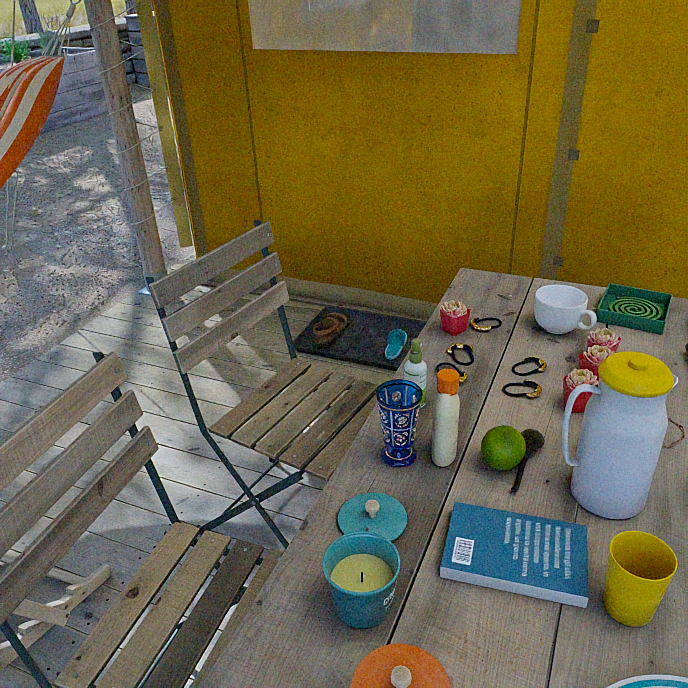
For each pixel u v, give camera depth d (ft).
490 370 4.294
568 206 8.164
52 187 16.069
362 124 8.709
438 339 4.649
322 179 9.362
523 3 7.264
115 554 6.235
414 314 9.869
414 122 8.415
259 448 5.179
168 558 4.281
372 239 9.533
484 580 2.852
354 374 8.658
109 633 3.827
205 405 8.202
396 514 3.211
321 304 10.288
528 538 3.001
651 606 2.592
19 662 5.321
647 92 7.207
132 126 9.554
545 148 7.933
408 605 2.809
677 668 2.525
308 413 5.538
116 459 3.984
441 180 8.661
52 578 6.024
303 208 9.732
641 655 2.575
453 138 8.320
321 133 9.007
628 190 7.795
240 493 6.863
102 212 14.371
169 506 4.516
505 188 8.377
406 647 2.327
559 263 8.554
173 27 9.068
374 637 2.686
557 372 4.246
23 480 7.160
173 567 4.238
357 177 9.130
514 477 3.443
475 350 4.508
